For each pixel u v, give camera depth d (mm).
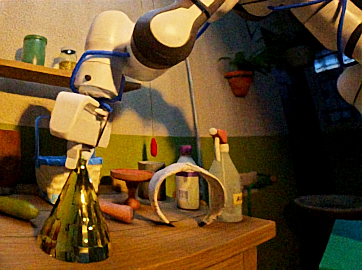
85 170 343
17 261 235
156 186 391
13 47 888
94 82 379
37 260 242
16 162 569
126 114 919
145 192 571
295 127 1402
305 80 1671
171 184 844
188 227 349
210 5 349
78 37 1002
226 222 351
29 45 773
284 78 1591
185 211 445
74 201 305
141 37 333
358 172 1122
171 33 311
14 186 551
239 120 1126
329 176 1259
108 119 394
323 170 1306
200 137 990
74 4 1073
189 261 243
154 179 418
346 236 239
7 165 547
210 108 1086
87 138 349
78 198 307
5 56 862
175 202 524
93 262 243
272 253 826
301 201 886
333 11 329
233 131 1077
